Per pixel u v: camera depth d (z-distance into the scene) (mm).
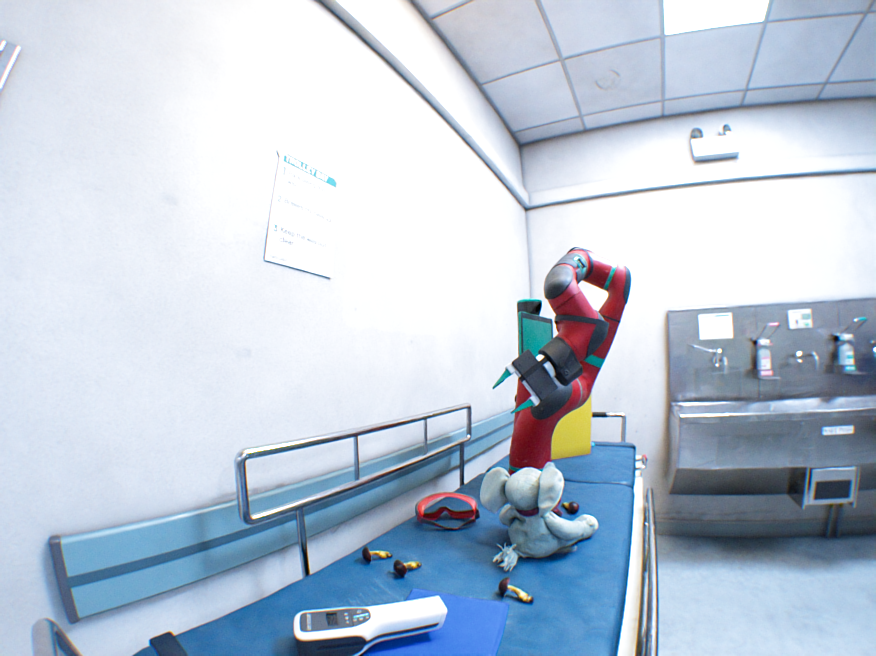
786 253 1610
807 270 1532
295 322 814
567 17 1371
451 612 483
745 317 1694
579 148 2381
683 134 1973
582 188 2316
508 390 2036
